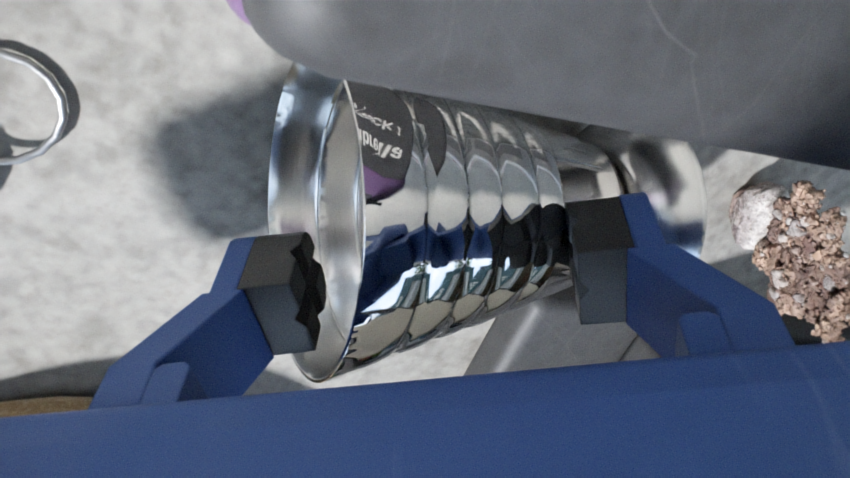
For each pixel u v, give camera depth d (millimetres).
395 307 110
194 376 107
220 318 117
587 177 138
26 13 125
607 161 146
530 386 84
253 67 143
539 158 130
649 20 52
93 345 173
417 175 108
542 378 85
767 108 61
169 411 90
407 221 106
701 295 102
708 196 207
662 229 144
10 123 135
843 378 78
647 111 58
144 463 83
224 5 134
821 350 83
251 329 124
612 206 124
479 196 117
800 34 57
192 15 133
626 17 51
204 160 152
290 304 124
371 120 106
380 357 120
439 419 82
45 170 143
